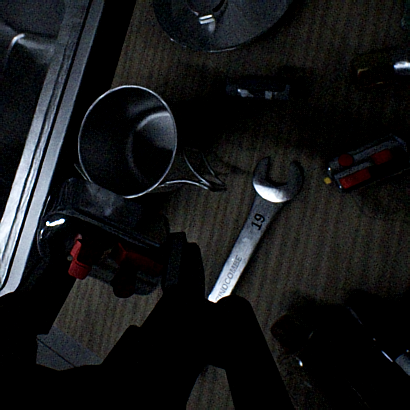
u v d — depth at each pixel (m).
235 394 0.086
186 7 0.383
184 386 0.107
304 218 0.309
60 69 0.435
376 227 0.285
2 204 0.625
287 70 0.337
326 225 0.301
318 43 0.328
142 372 0.088
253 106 0.345
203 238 0.345
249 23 0.349
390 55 0.278
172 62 0.393
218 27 0.363
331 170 0.283
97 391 0.086
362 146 0.277
